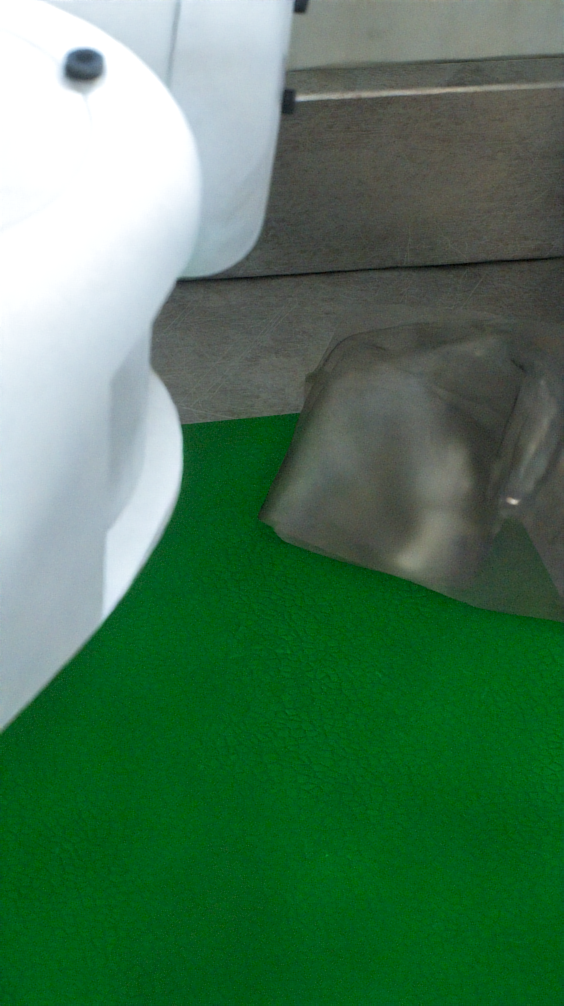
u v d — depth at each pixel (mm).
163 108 366
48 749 849
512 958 784
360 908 798
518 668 887
